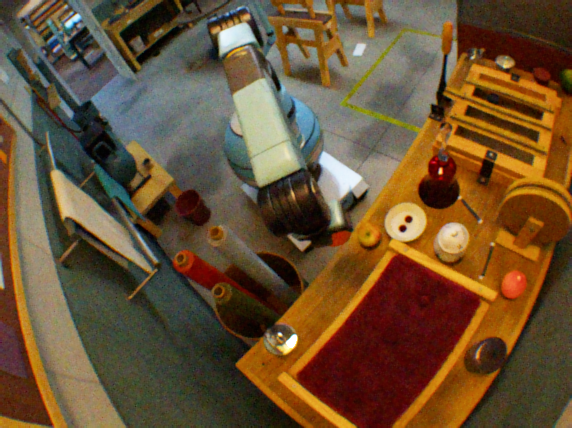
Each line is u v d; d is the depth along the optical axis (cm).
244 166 149.2
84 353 42.2
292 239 165.3
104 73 533.1
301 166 44.9
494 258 63.9
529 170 67.1
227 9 494.2
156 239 217.6
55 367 31.6
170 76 393.9
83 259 81.9
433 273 64.9
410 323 58.0
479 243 68.8
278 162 44.9
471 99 91.9
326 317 73.2
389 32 287.0
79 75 617.1
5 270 39.8
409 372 50.0
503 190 74.7
